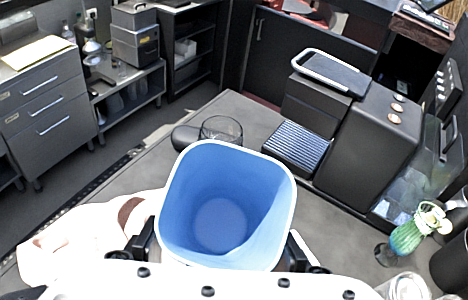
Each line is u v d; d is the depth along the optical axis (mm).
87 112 1472
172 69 1923
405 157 419
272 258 135
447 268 438
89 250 370
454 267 423
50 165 1400
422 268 488
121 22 1546
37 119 1200
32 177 1319
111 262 77
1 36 1131
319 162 591
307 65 470
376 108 438
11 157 1250
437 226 390
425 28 1109
